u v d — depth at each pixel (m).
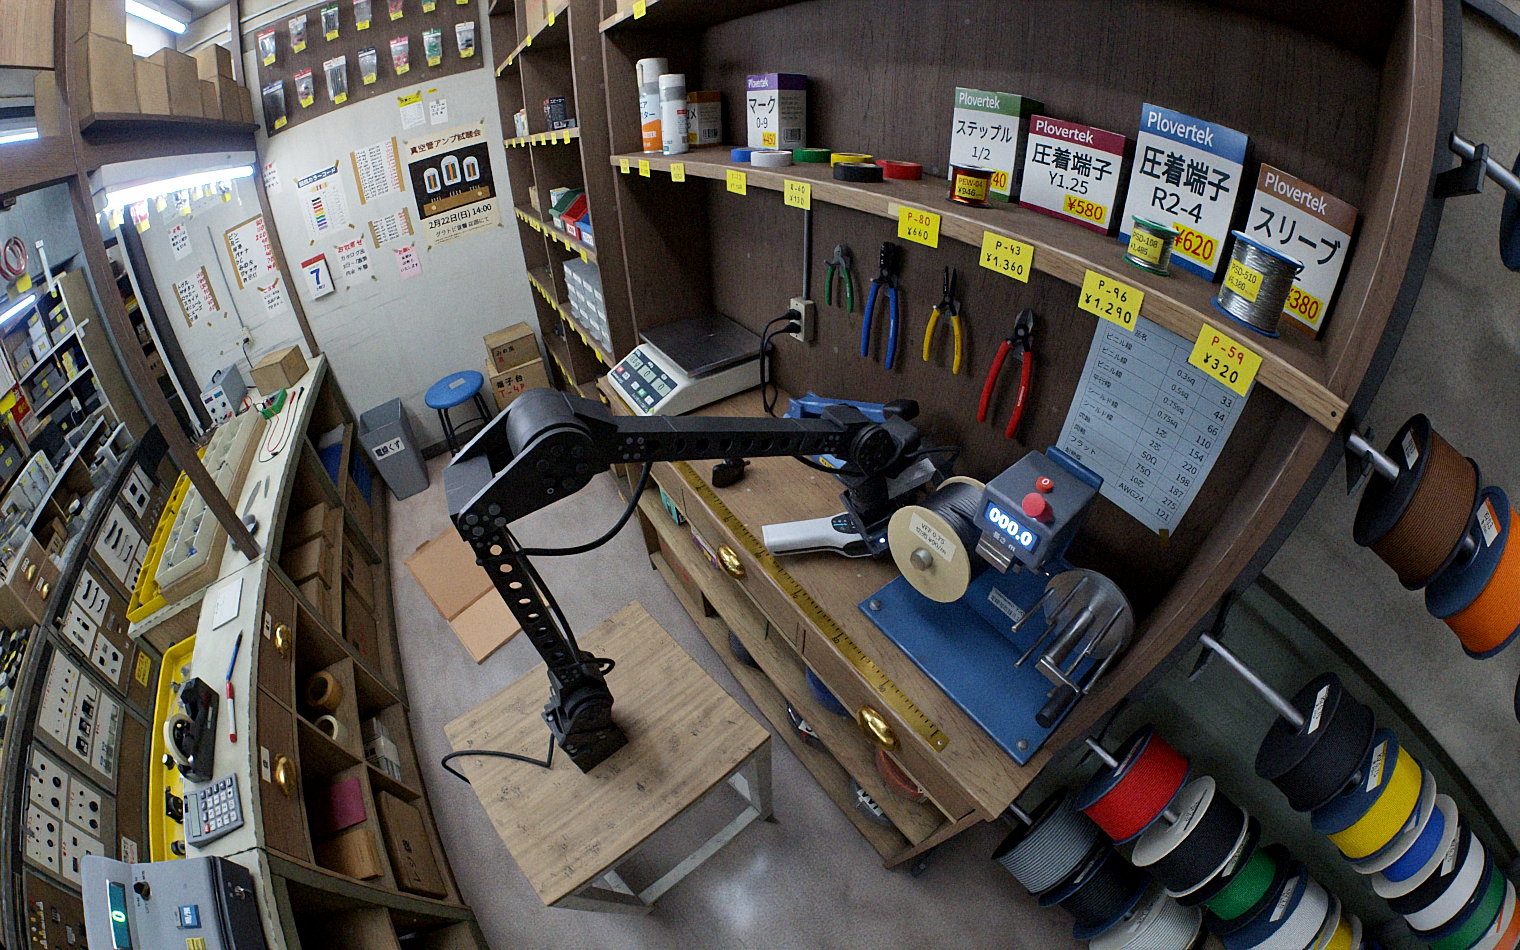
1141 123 0.320
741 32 0.783
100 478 1.016
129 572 1.091
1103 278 0.312
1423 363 0.190
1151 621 0.487
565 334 1.814
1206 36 0.246
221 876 0.251
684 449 0.480
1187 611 0.338
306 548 1.201
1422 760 0.179
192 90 0.475
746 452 0.532
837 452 0.626
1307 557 0.363
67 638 0.539
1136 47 0.317
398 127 1.418
